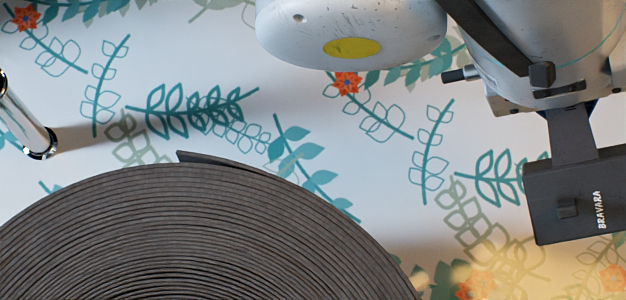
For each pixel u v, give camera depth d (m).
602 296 1.076
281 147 1.105
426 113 1.114
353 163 1.102
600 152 0.726
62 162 1.101
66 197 0.691
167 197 0.692
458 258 1.083
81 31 1.130
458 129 1.110
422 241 1.086
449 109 1.115
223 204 0.691
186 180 0.693
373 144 1.107
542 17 0.579
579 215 0.718
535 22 0.584
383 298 0.679
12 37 1.128
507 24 0.589
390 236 1.087
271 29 0.607
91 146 1.104
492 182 1.099
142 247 0.685
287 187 0.693
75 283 0.679
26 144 1.056
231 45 1.128
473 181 1.099
